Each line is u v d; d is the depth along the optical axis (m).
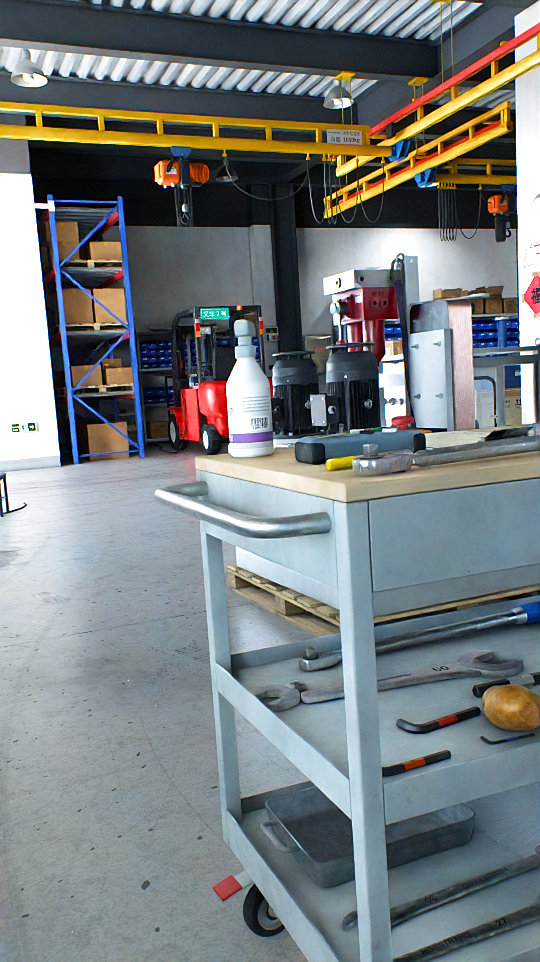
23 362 11.534
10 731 2.456
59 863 1.748
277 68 10.157
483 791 1.033
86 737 2.373
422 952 1.121
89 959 1.450
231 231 15.938
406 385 3.382
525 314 9.506
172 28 9.637
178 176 8.562
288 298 16.286
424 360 3.305
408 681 1.354
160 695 2.657
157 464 11.137
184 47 9.708
